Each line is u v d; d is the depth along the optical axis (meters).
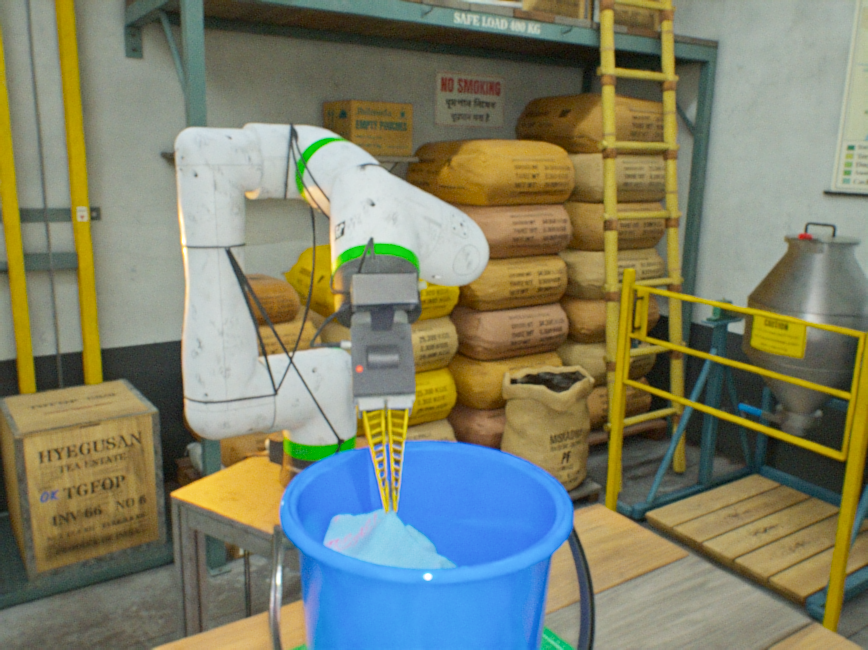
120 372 2.982
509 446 2.921
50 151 2.699
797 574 2.461
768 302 2.556
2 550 2.498
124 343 2.969
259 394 1.267
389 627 0.604
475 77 3.629
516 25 2.738
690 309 3.612
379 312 0.793
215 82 2.968
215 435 1.258
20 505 2.277
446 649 0.607
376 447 0.826
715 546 2.626
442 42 3.400
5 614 2.237
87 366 2.902
